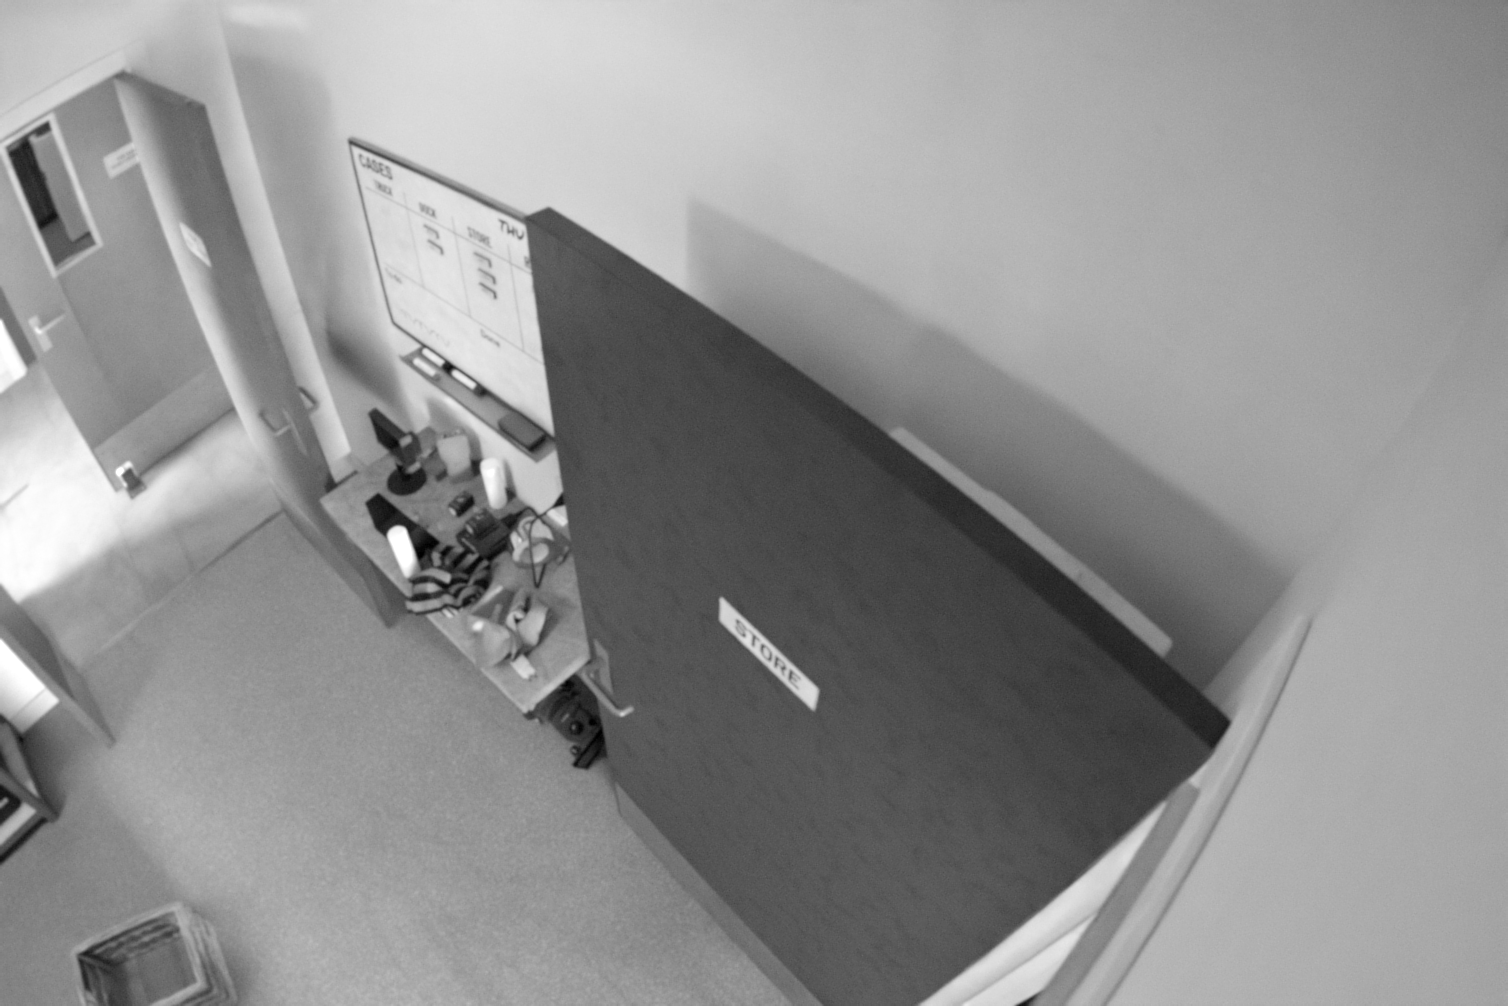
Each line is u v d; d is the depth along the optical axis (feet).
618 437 4.153
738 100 3.493
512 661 7.104
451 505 7.988
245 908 8.436
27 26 4.861
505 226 5.378
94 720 9.026
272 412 8.225
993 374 3.550
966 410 3.794
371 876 8.745
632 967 8.306
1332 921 0.853
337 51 5.428
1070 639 2.472
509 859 8.921
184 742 9.537
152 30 5.950
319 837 8.963
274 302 9.349
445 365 7.295
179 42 6.274
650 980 8.234
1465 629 0.940
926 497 2.692
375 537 7.942
